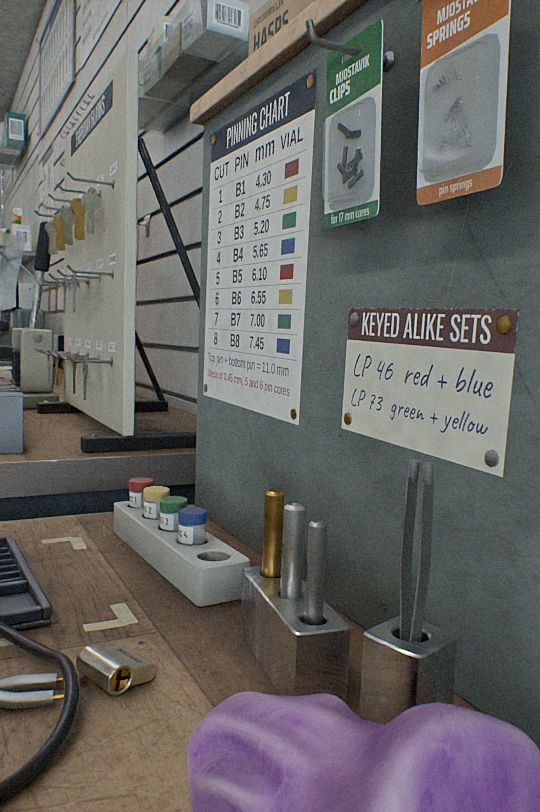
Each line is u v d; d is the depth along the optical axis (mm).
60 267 2614
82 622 445
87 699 352
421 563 300
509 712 335
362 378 443
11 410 814
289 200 529
